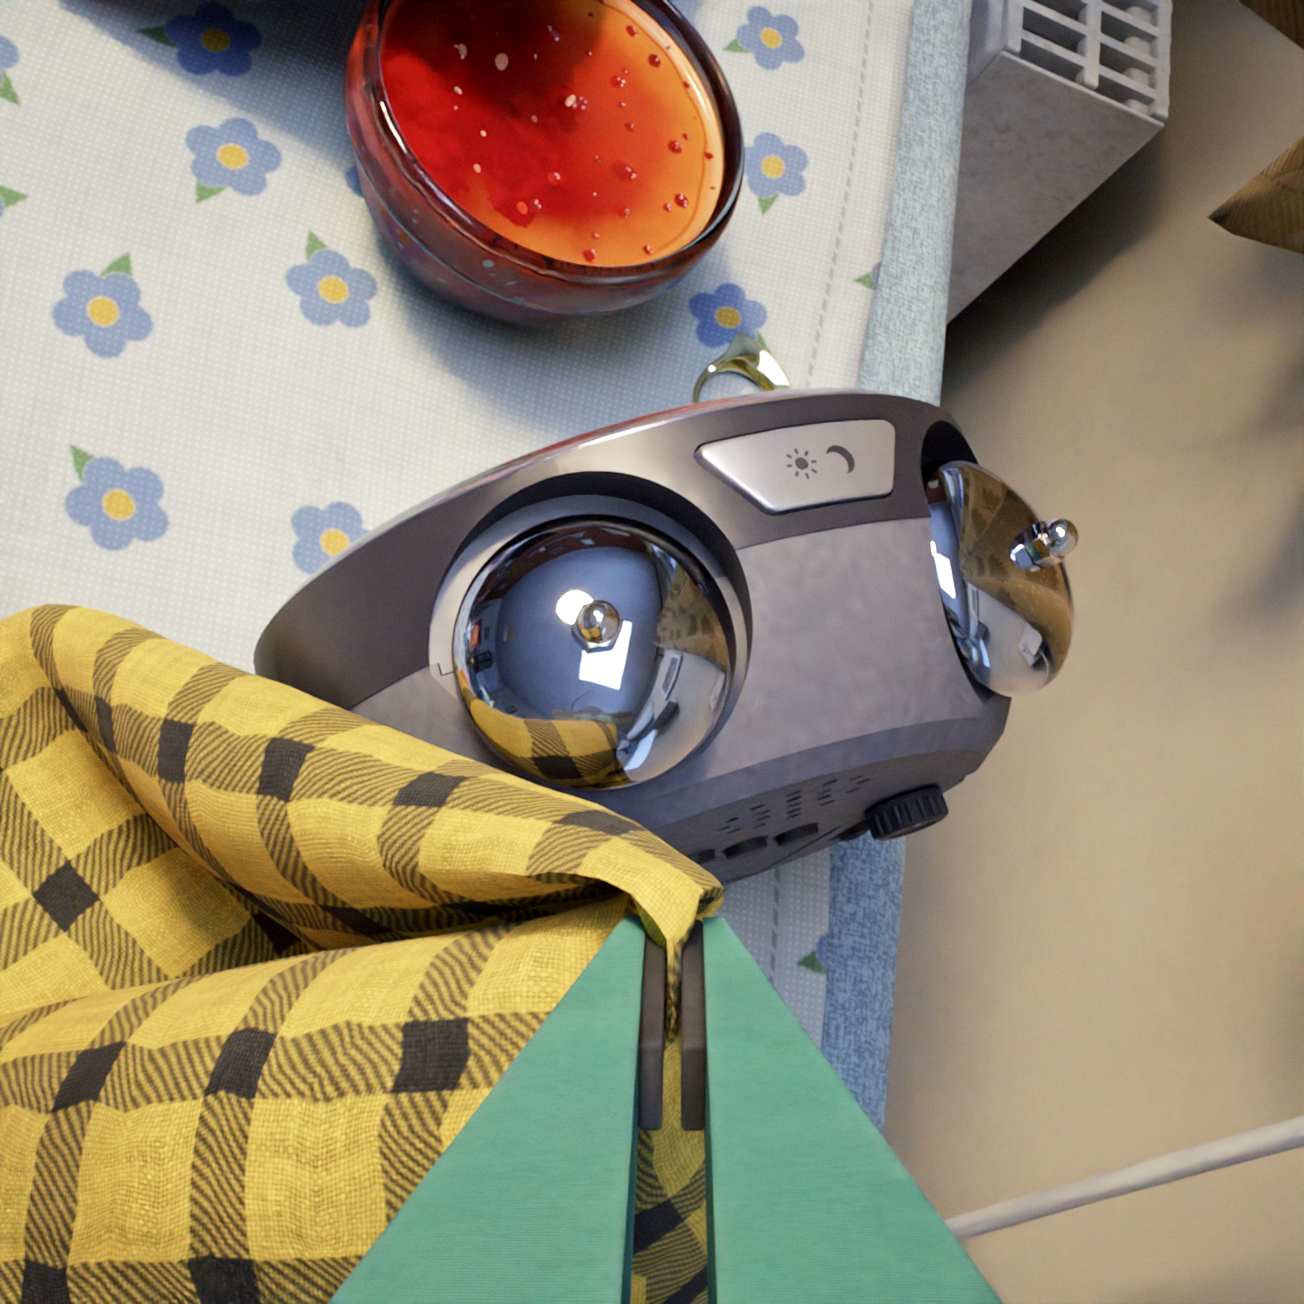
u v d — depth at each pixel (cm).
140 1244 22.2
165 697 26.2
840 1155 14.0
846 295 43.6
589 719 24.1
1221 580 65.0
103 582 34.2
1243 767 61.1
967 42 48.6
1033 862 70.2
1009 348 83.4
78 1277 22.7
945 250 45.8
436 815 21.7
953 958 73.2
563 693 24.1
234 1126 21.8
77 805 31.0
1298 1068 55.1
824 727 25.5
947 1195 69.0
